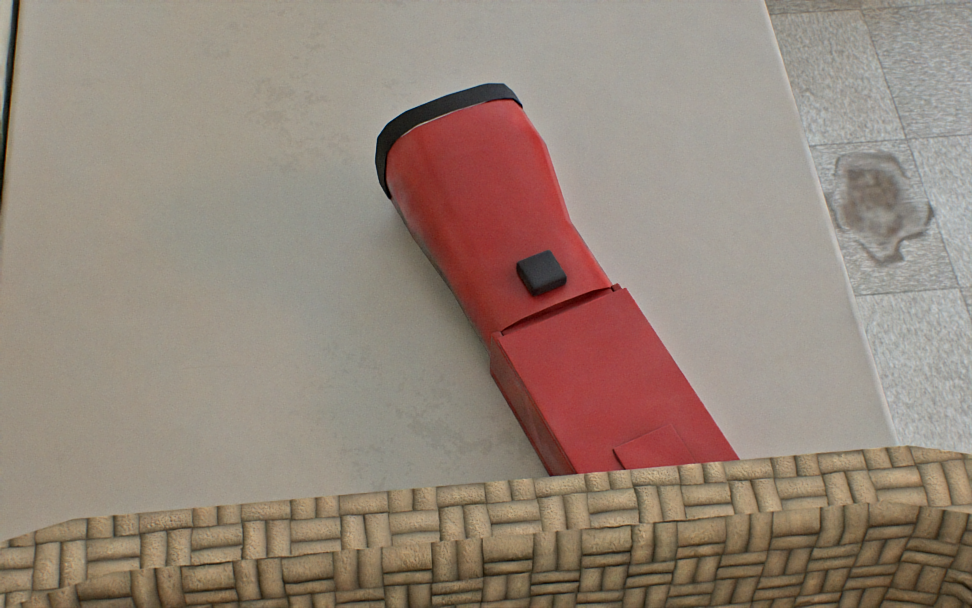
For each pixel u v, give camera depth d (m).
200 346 0.404
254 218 0.429
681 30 0.477
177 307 0.411
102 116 0.449
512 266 0.395
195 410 0.392
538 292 0.388
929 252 2.404
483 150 0.402
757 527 0.235
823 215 0.436
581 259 0.399
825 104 2.579
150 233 0.425
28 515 0.374
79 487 0.379
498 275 0.394
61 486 0.379
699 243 0.429
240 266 0.419
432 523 0.232
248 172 0.438
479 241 0.399
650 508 0.235
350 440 0.389
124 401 0.393
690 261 0.425
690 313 0.415
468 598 0.239
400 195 0.410
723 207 0.437
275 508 0.233
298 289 0.415
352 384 0.398
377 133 0.449
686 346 0.409
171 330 0.406
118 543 0.229
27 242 0.421
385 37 0.471
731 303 0.417
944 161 2.514
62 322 0.407
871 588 0.252
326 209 0.432
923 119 2.566
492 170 0.402
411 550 0.230
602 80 0.464
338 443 0.388
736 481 0.238
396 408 0.395
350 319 0.410
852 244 2.408
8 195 0.431
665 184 0.441
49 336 0.404
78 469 0.381
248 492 0.379
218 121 0.449
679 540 0.234
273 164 0.440
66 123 0.447
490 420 0.394
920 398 2.247
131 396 0.394
